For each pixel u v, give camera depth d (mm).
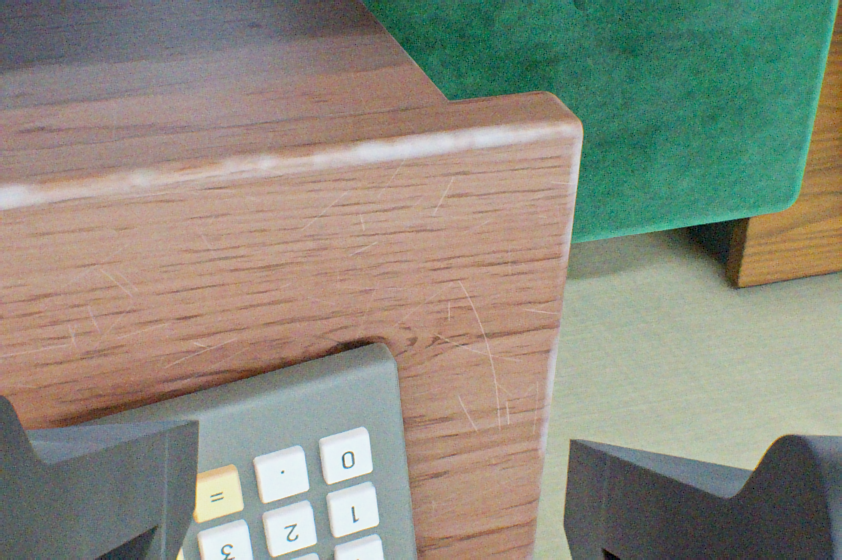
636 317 1311
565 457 1143
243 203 482
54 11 594
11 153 472
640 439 1166
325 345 520
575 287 1347
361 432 518
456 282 526
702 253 1409
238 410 500
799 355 1274
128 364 496
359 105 537
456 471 569
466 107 516
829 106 1274
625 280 1362
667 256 1401
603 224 1101
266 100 536
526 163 512
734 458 1152
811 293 1359
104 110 523
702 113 1073
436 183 503
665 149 1079
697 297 1344
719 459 1150
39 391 490
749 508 117
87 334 485
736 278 1338
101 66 553
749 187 1132
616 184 1081
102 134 508
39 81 540
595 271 1372
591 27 1017
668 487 138
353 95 544
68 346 485
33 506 119
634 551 148
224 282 494
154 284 485
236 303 499
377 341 527
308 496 525
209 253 486
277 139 489
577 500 171
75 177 462
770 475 113
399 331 528
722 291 1354
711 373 1246
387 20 955
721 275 1377
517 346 550
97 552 137
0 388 484
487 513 586
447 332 536
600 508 161
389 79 557
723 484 134
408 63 570
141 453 150
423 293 524
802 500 107
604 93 1035
